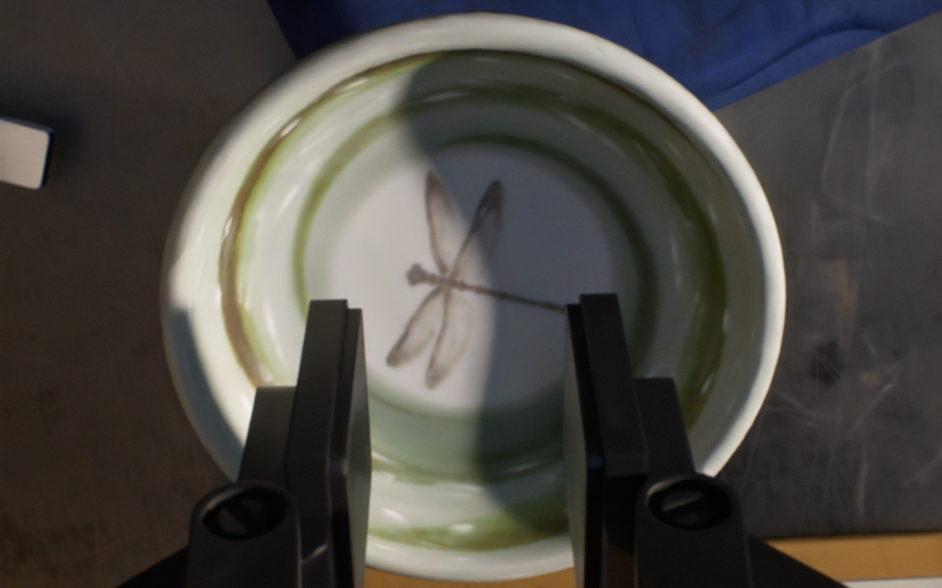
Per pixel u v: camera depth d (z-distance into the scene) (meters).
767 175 0.246
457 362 0.248
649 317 0.244
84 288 0.261
